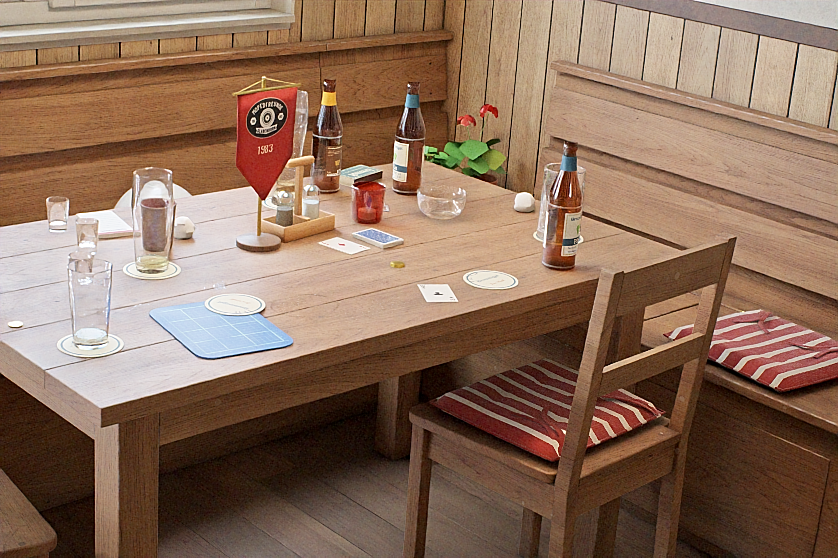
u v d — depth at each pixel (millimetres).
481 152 4039
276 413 3726
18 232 2893
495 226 3152
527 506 2755
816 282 3441
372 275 2797
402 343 2555
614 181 3866
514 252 2990
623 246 3080
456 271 2853
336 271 2804
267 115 2825
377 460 3722
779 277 3514
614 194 3868
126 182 3672
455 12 4282
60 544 3229
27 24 3524
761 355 3213
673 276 2646
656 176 3800
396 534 3373
